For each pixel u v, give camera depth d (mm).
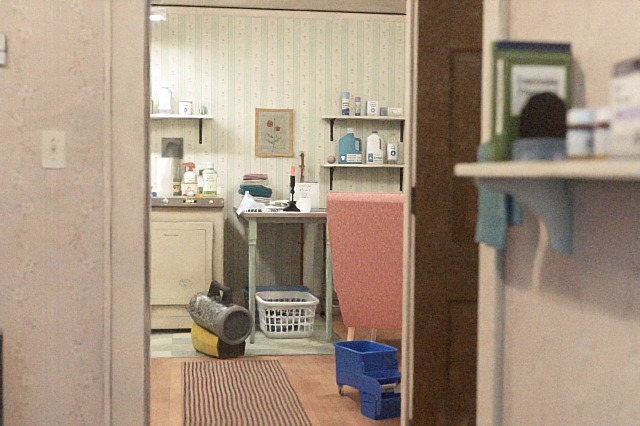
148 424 2918
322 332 6561
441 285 2915
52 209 2809
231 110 7248
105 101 2793
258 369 5264
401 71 7443
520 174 1343
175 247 6412
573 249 1630
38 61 2784
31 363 2819
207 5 7149
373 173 7443
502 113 1555
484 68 2057
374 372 4358
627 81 1124
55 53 2790
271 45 7274
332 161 7270
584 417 1584
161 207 6388
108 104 2795
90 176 2822
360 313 5464
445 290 2913
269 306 6238
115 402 2845
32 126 2789
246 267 7319
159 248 6396
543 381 1763
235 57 7235
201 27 7184
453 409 2931
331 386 4885
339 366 4655
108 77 2791
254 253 6059
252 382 4935
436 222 2910
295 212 6080
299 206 6526
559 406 1688
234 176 7273
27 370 2818
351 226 5410
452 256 2904
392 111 7272
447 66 2884
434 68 2893
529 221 1836
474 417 2911
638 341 1398
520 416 1881
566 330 1659
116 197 2819
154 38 7133
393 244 5331
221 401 4516
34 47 2780
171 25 7149
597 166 1094
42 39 2783
